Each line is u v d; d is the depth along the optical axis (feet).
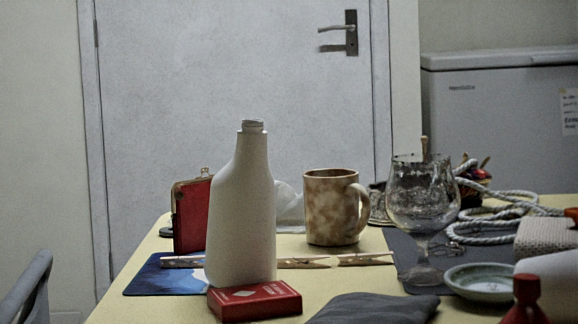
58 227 10.838
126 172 10.673
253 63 10.348
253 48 10.328
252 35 10.313
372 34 10.145
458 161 13.512
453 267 3.400
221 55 10.381
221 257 3.484
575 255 2.894
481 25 15.360
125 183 10.690
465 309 3.197
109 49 10.530
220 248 3.487
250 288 3.380
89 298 10.893
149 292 3.608
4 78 10.707
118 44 10.510
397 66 10.145
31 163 10.787
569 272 2.862
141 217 10.714
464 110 13.416
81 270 10.865
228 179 3.462
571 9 15.156
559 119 13.268
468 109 13.408
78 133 10.676
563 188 13.373
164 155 10.595
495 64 13.276
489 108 13.370
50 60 10.616
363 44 10.175
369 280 3.617
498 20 15.318
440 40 15.469
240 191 3.434
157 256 4.169
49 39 10.588
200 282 3.705
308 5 10.199
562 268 2.887
